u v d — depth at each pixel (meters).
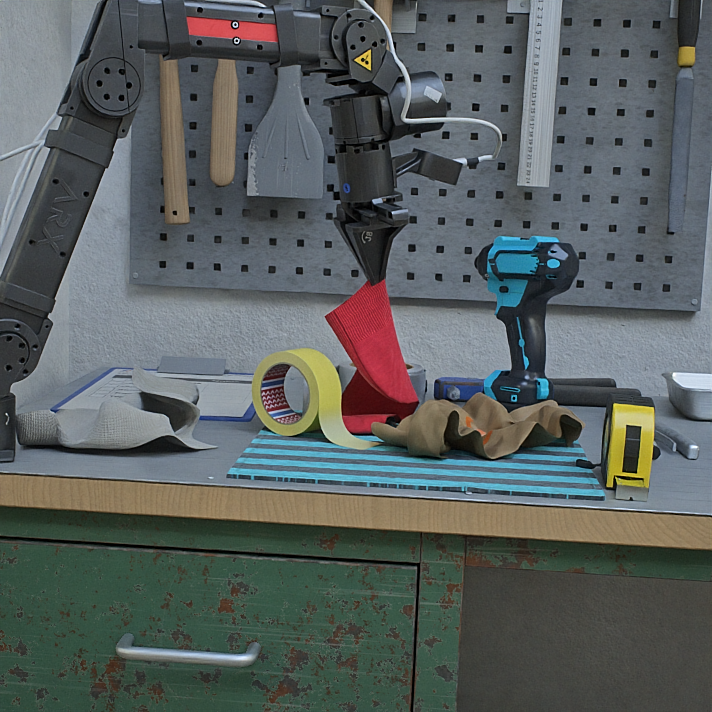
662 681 1.726
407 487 1.106
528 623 1.731
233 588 1.133
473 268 1.651
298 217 1.681
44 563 1.145
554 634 1.730
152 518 1.131
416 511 1.086
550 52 1.572
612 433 1.130
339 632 1.130
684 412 1.500
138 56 1.121
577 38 1.599
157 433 1.182
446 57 1.617
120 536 1.136
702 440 1.379
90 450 1.208
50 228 1.130
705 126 1.601
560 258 1.359
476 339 1.683
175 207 1.614
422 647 1.124
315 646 1.134
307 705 1.143
